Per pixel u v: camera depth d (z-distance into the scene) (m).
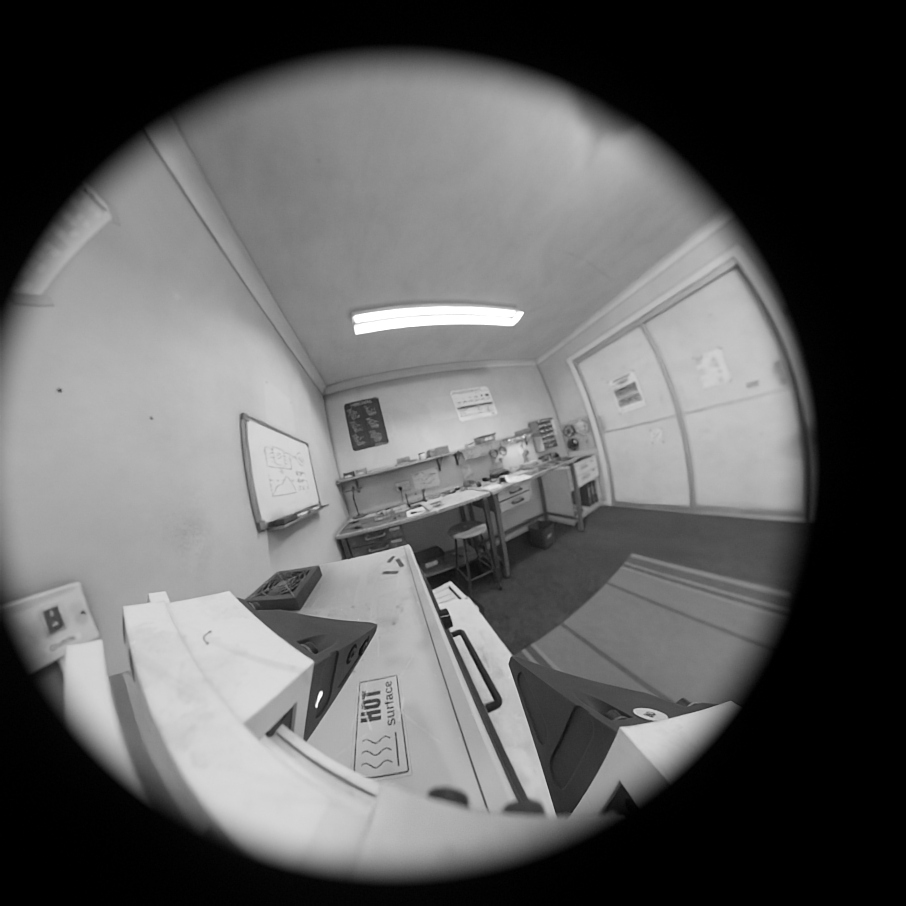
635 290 0.590
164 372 0.223
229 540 0.354
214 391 0.387
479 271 0.763
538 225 0.418
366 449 1.827
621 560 0.760
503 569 1.272
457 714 0.060
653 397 0.825
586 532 1.287
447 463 1.876
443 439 1.895
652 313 0.562
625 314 0.780
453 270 0.757
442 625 0.154
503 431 1.963
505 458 1.935
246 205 0.231
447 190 0.323
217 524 0.332
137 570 0.126
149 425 0.195
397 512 1.431
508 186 0.270
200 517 0.288
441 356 1.747
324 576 0.322
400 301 0.962
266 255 0.451
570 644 0.492
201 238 0.217
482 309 1.063
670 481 0.781
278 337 0.871
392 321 1.074
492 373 2.029
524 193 0.282
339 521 1.386
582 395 1.579
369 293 0.852
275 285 0.613
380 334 1.251
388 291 0.865
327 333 1.090
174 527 0.219
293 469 0.827
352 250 0.564
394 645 0.136
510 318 1.166
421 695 0.080
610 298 0.803
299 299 0.752
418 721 0.061
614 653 0.324
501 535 1.259
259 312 0.648
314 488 1.040
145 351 0.170
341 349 1.307
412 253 0.632
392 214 0.422
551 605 0.784
